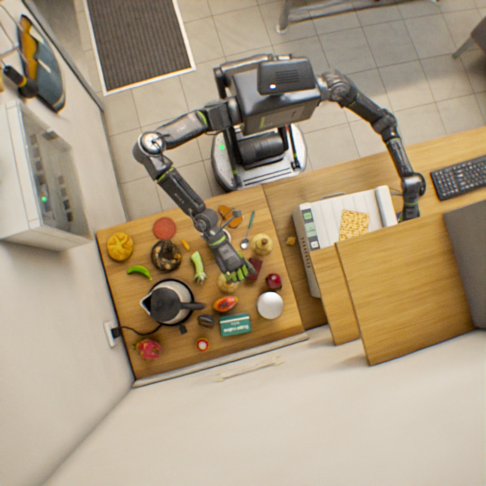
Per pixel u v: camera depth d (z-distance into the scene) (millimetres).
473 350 929
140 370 1782
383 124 1852
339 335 1444
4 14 1313
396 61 2840
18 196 968
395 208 2016
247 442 808
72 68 2135
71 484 794
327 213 1829
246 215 1835
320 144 2785
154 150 1455
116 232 1817
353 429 724
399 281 1088
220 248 1518
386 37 2850
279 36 2829
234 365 1635
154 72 2786
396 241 1095
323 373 1155
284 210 2002
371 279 1087
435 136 2810
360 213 1830
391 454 589
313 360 1344
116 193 2543
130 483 741
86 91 2408
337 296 1452
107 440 1057
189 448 858
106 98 2771
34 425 881
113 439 1054
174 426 1043
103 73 2778
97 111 2595
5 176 971
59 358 1127
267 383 1224
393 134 1836
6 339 881
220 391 1283
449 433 590
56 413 1005
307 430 784
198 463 765
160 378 1703
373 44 2843
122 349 1758
